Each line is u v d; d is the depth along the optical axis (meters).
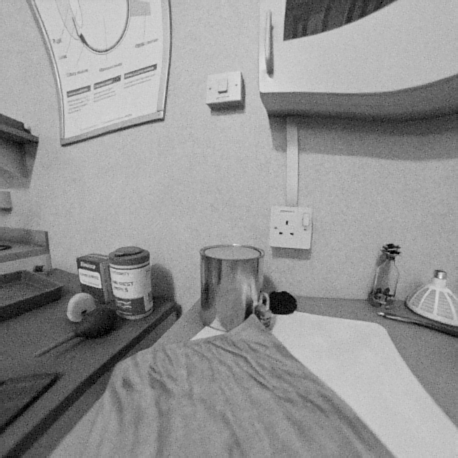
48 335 0.313
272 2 0.281
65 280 0.569
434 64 0.240
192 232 0.510
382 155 0.367
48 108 0.619
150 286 0.447
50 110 0.617
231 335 0.289
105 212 0.585
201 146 0.475
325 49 0.269
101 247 0.609
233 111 0.443
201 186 0.488
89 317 0.318
